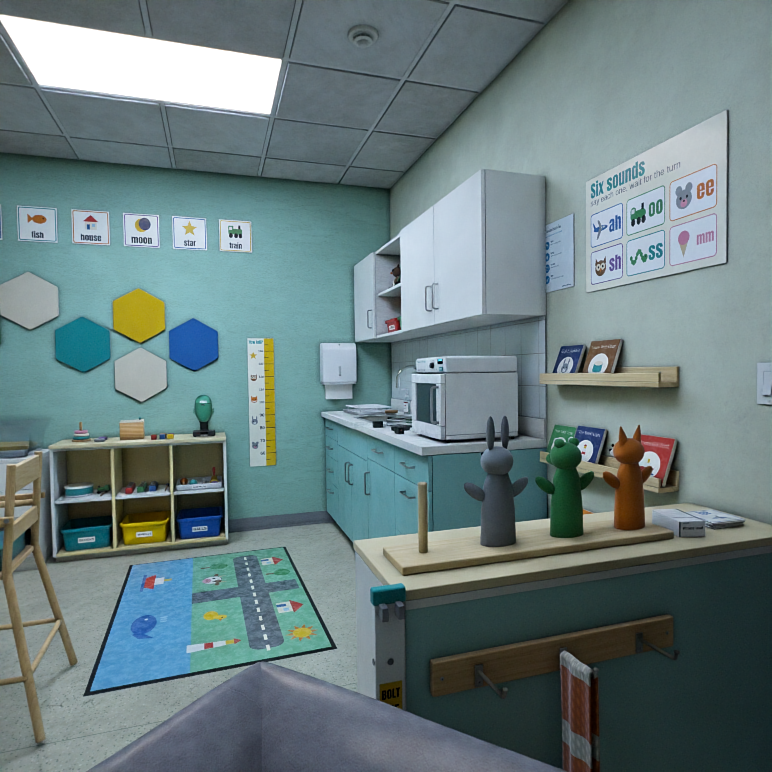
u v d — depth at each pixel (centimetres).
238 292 414.4
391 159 385.3
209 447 409.6
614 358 196.6
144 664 227.5
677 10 171.6
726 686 131.7
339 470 389.4
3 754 175.2
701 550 127.9
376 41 247.3
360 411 395.9
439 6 224.2
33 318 371.2
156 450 398.3
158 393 398.8
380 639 101.0
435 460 227.5
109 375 388.5
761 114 146.4
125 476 392.3
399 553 120.6
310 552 367.5
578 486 131.3
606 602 120.1
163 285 398.0
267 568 337.3
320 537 400.6
